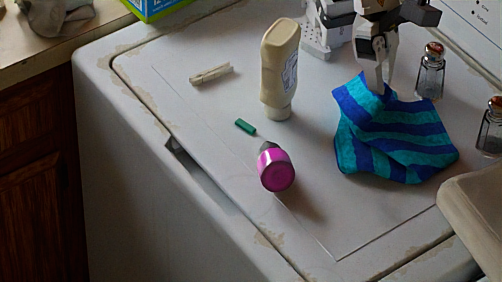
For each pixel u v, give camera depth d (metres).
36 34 2.098
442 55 1.958
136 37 2.100
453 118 1.985
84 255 2.454
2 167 2.193
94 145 2.140
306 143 1.937
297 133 1.952
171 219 1.982
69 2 2.096
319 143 1.938
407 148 1.895
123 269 2.245
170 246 2.026
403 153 1.886
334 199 1.859
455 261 1.787
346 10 2.006
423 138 1.944
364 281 1.756
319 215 1.836
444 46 1.967
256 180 1.882
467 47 2.092
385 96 1.907
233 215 1.836
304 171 1.896
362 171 1.900
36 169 2.222
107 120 2.051
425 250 1.805
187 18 2.138
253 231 1.815
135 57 2.064
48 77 2.141
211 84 2.023
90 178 2.214
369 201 1.858
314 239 1.806
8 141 2.142
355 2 1.867
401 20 1.853
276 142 1.937
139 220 2.096
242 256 1.807
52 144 2.236
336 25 2.018
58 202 2.297
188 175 1.887
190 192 1.877
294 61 1.920
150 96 2.001
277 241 1.802
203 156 1.914
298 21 2.112
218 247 1.874
